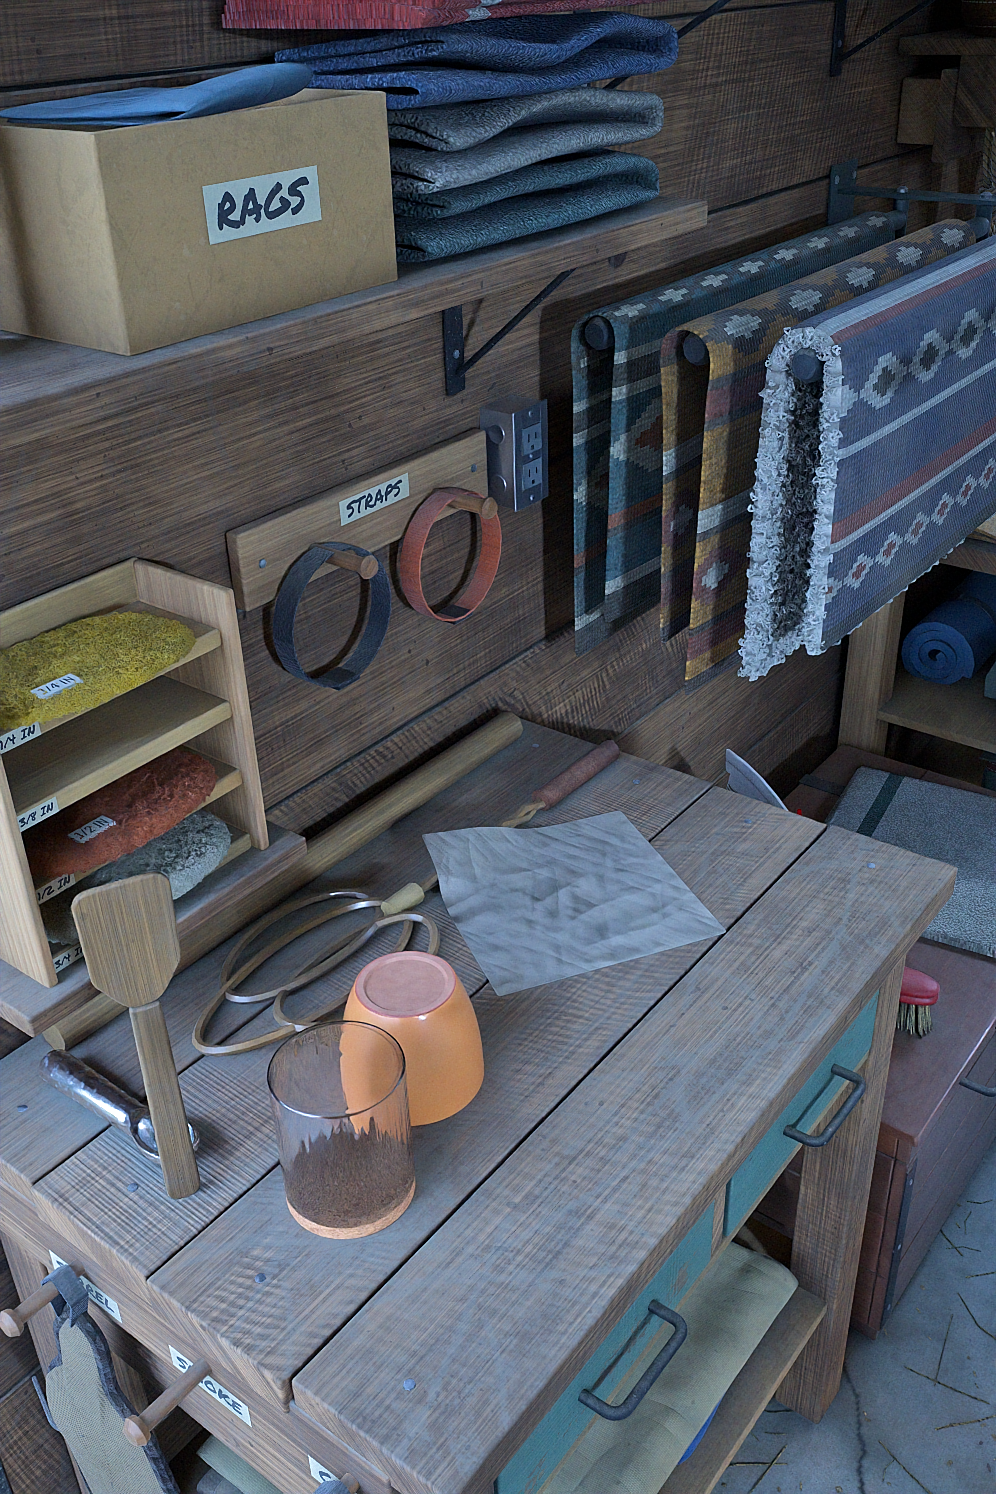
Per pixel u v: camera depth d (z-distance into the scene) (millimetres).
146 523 1144
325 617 1357
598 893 1357
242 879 1160
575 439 1492
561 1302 951
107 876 1104
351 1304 955
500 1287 964
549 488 1607
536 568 1634
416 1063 1070
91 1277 1057
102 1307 1070
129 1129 1076
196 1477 1494
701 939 1289
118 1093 1102
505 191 1060
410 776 1497
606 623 1660
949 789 2268
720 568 1484
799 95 1806
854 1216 1597
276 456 1241
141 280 818
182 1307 958
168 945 933
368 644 1365
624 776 1548
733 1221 1228
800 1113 1297
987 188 2051
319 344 919
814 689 2470
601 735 1882
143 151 793
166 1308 974
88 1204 1039
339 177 919
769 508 1384
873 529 1418
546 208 1113
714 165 1690
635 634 1876
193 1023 1211
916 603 2783
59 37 959
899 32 1984
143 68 1019
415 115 1006
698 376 1431
